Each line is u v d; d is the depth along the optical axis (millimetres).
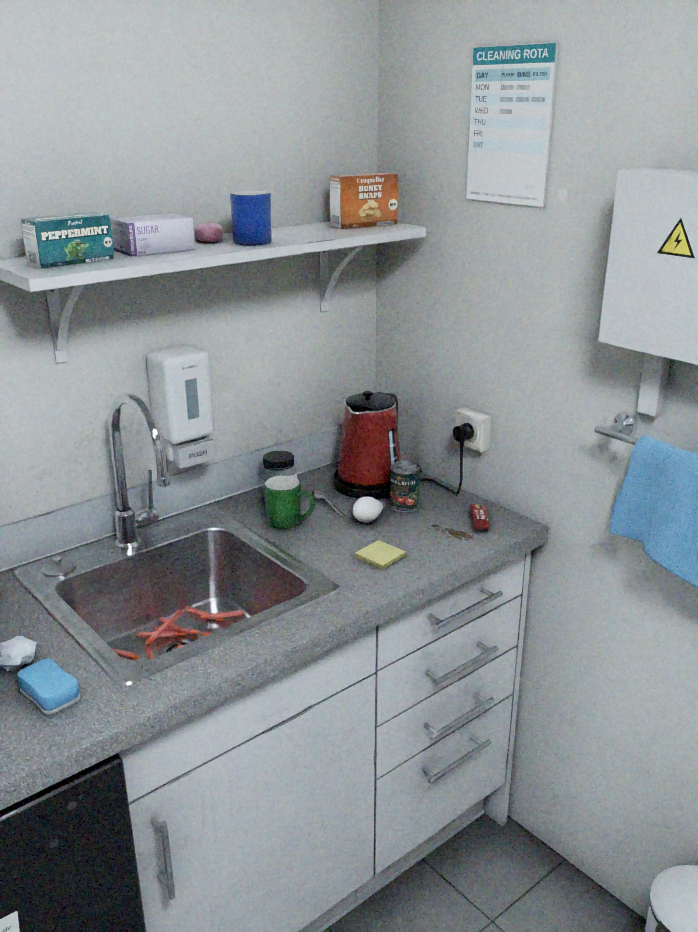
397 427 2047
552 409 1839
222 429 1998
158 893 1519
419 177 1962
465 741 2030
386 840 1940
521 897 2078
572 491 1854
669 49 1449
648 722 1857
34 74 1508
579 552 1883
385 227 1907
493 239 1843
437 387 2094
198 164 1759
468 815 2277
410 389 2171
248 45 1751
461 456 2016
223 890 1630
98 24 1551
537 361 1837
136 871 1416
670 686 1788
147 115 1660
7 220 1553
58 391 1713
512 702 2121
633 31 1489
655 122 1501
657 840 1924
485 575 1875
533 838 2243
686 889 1711
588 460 1800
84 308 1695
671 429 1632
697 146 1455
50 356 1680
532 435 1900
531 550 1964
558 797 2139
